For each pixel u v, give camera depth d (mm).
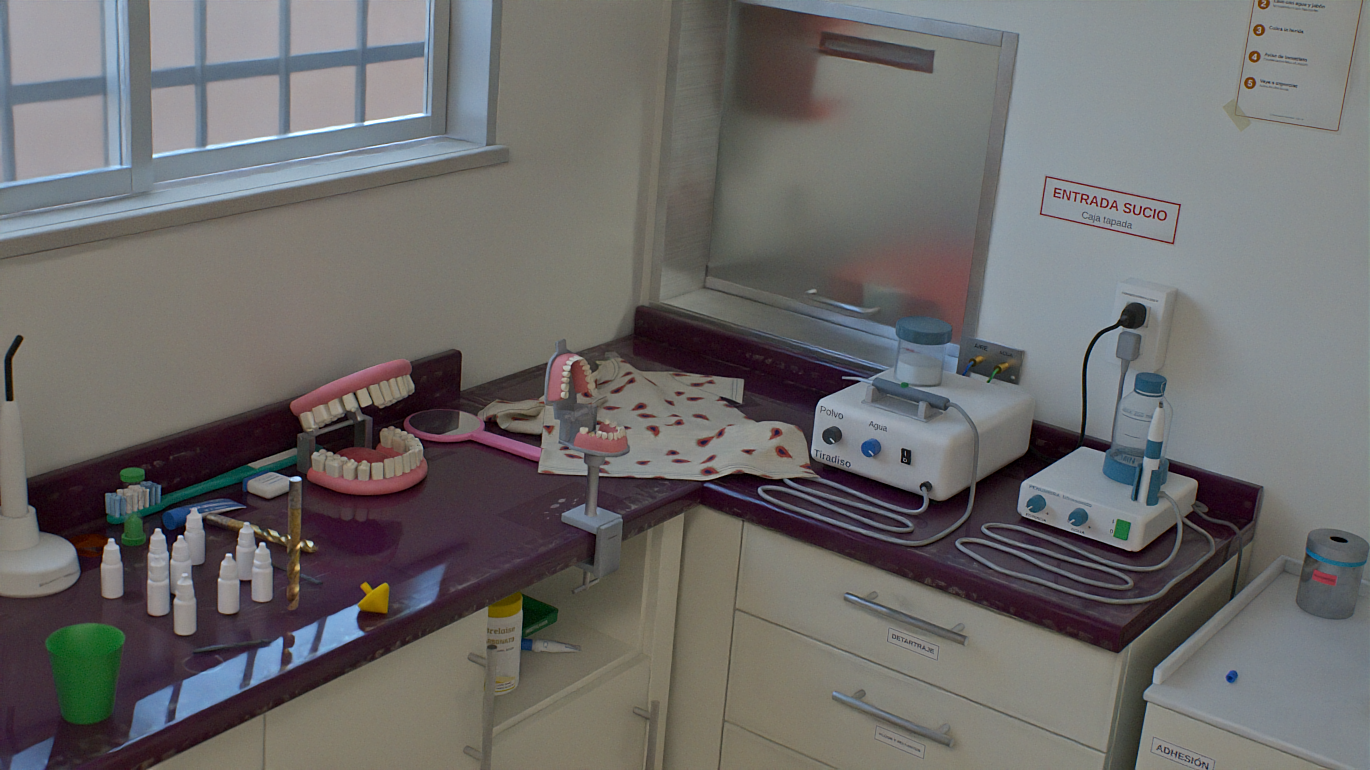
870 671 2337
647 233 2955
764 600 2413
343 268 2412
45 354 2062
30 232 1985
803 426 2625
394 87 2522
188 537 2035
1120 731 2182
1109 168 2468
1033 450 2579
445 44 2572
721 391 2728
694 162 2947
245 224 2253
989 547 2271
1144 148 2433
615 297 2934
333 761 1964
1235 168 2367
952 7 2550
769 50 2892
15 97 2015
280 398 2379
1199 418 2473
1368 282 2302
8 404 1929
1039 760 2219
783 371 2815
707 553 2452
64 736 1692
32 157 2052
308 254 2353
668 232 2938
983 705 2253
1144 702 2232
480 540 2168
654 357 2864
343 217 2388
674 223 2945
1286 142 2322
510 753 2236
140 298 2150
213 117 2277
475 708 2151
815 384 2786
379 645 1937
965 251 2768
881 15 2613
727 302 2991
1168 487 2370
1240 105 2344
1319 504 2403
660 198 2919
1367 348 2321
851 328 2915
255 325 2310
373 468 2260
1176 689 2064
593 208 2825
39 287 2032
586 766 2387
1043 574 2207
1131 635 2123
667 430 2510
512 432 2509
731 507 2378
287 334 2360
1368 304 2308
